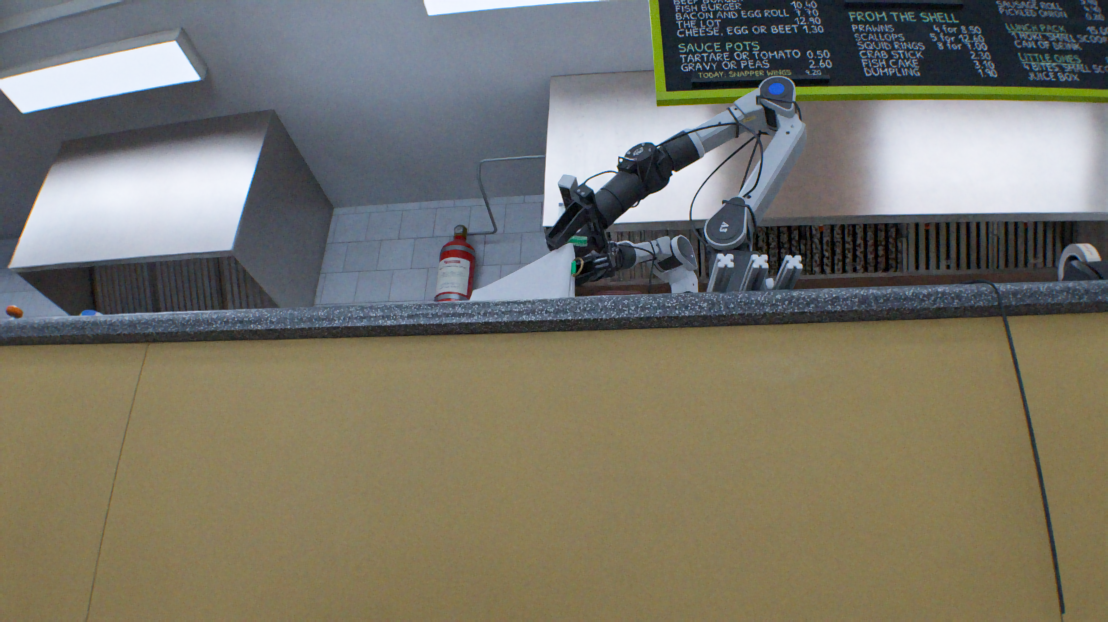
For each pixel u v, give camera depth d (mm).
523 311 948
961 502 797
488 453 893
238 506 891
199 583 847
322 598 827
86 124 3672
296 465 910
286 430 935
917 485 814
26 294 4414
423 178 4150
